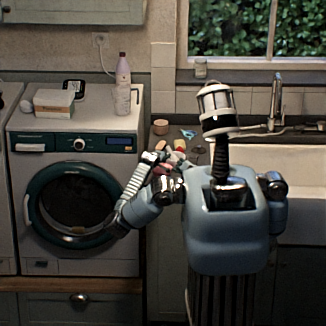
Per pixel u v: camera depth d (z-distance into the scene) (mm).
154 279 3369
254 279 2571
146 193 2633
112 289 3385
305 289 3358
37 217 3244
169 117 3617
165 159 3067
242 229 2402
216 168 2554
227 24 5861
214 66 3660
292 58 3683
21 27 3443
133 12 3016
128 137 3057
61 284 3415
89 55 3494
